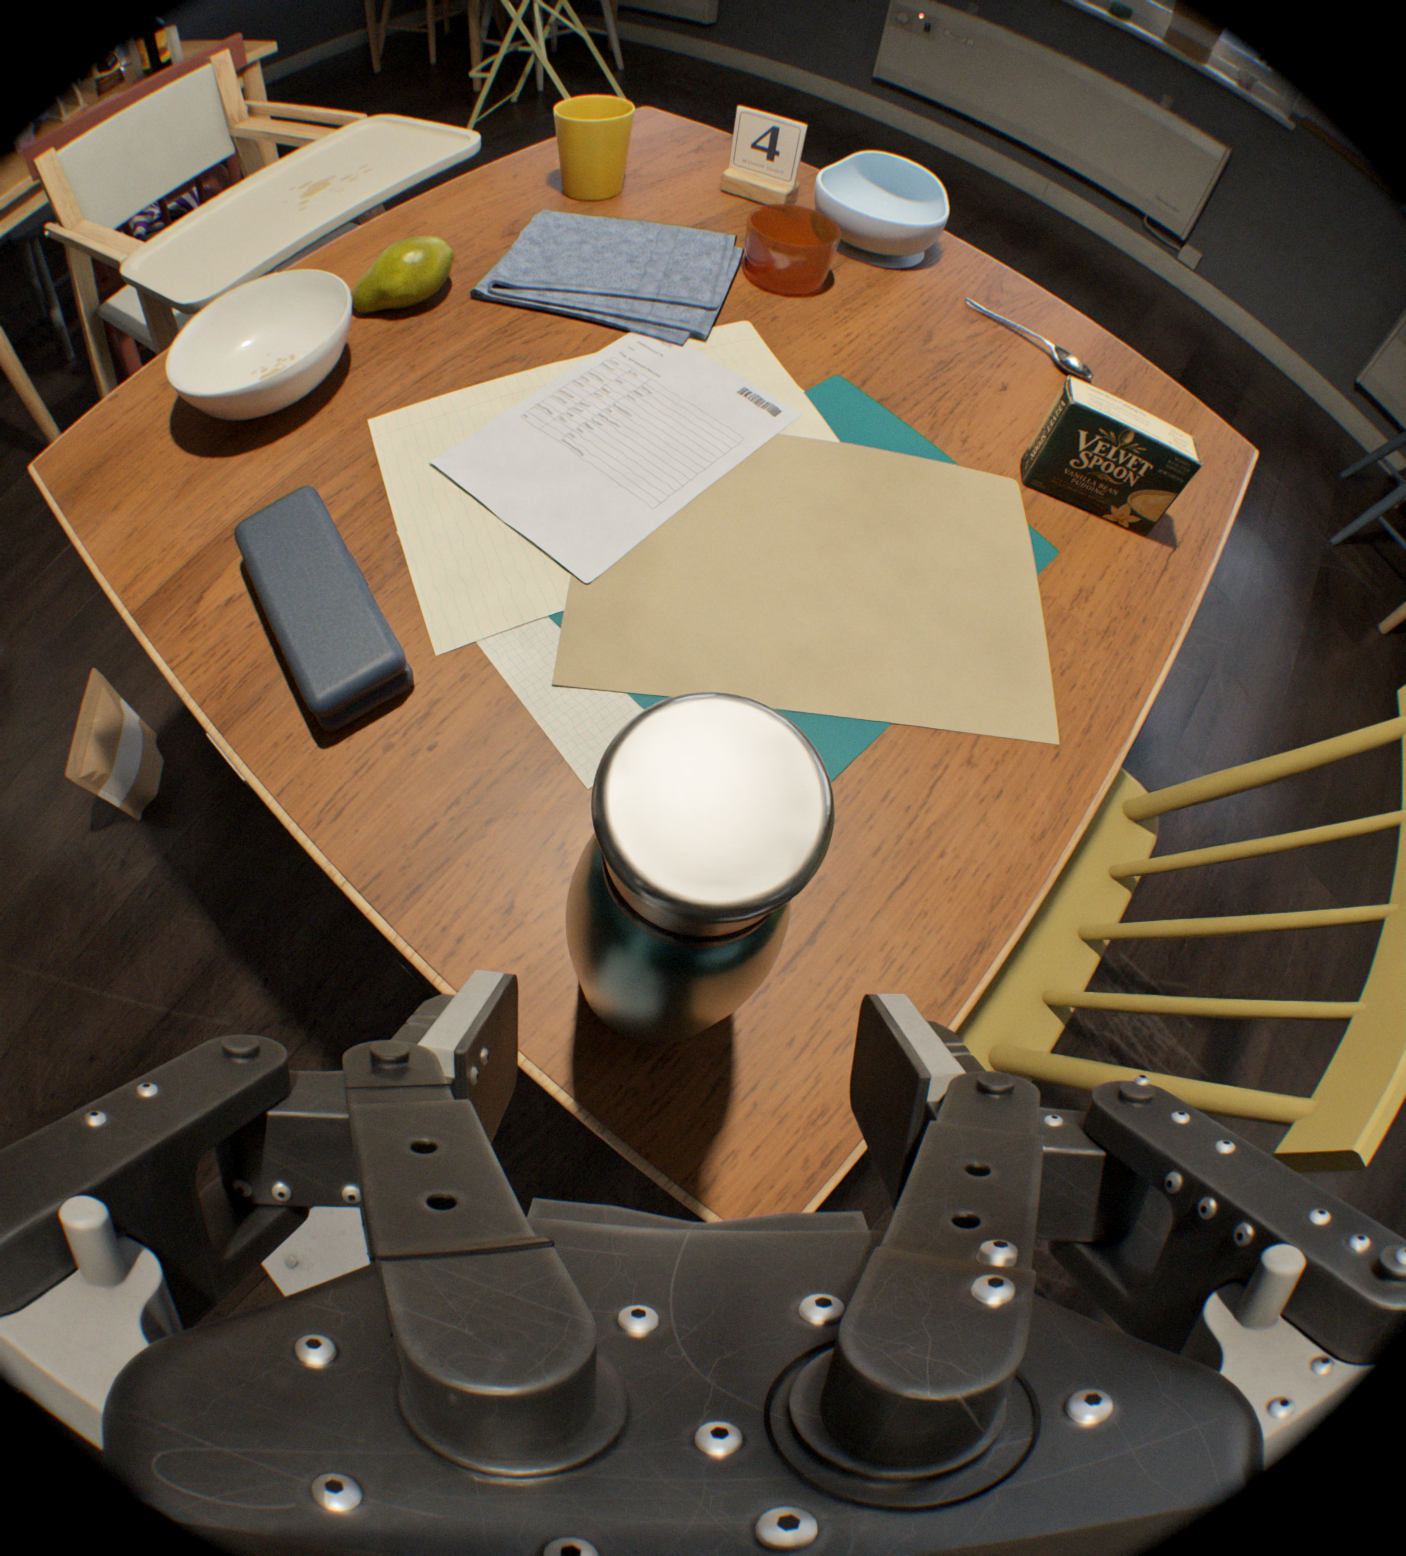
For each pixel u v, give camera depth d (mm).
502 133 1996
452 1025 107
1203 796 663
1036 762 456
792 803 159
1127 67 1466
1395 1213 985
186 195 1060
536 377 538
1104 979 1158
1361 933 1215
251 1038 87
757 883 154
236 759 420
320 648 407
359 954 1093
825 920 413
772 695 455
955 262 652
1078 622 497
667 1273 58
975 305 621
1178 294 1988
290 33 2161
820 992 399
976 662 477
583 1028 384
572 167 605
